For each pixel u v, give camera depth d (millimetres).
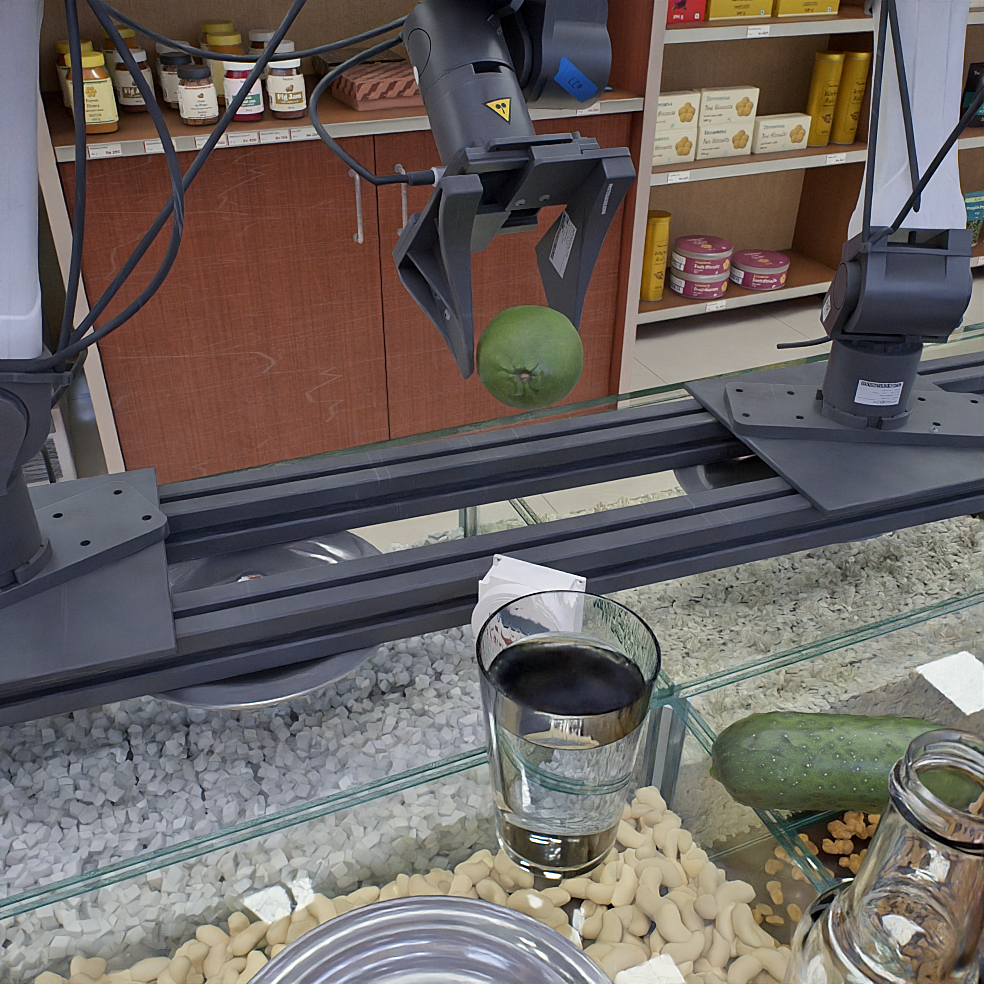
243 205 1848
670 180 2859
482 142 523
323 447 2183
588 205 556
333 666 589
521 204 559
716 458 787
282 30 538
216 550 677
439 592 597
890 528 707
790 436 730
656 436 755
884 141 656
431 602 600
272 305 1970
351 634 592
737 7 2764
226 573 679
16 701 540
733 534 656
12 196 473
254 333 1984
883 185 652
